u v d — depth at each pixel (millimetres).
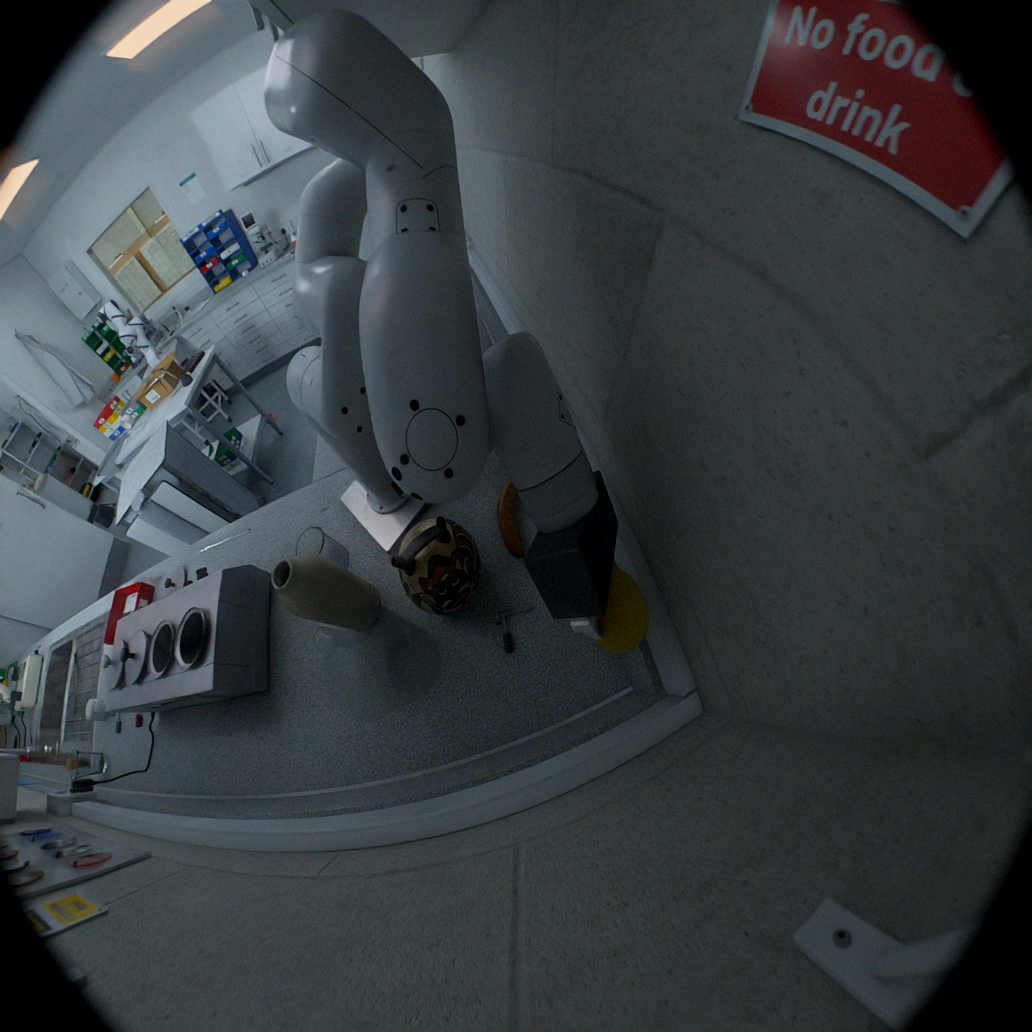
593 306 283
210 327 1749
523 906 111
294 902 121
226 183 1163
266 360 2270
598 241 231
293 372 293
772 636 154
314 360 287
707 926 59
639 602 257
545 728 396
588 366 340
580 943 78
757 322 118
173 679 299
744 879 69
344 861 183
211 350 1217
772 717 156
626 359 259
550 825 187
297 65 71
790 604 137
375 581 511
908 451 58
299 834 204
